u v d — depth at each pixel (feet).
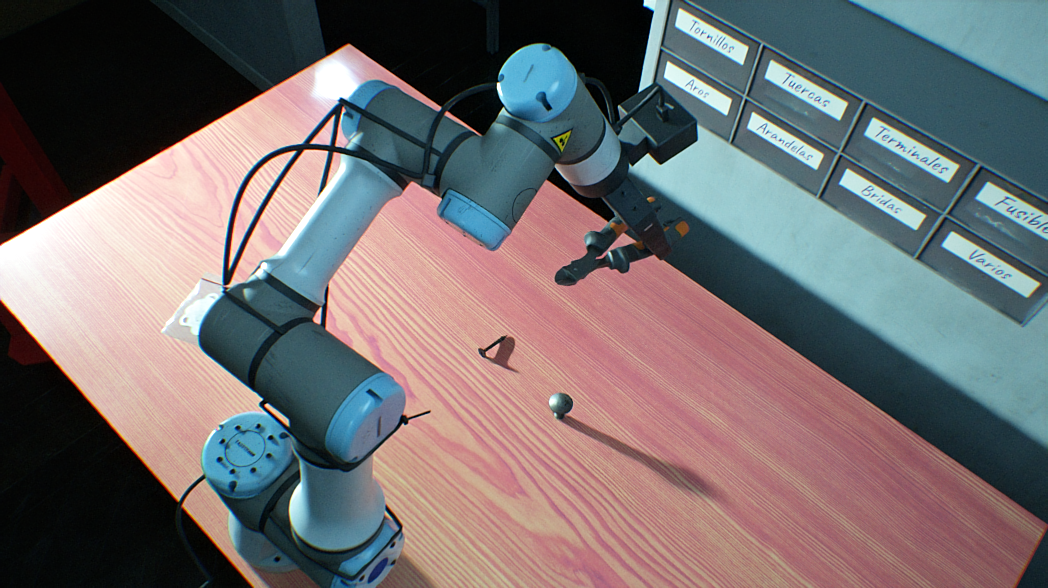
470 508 3.292
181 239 4.035
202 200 4.188
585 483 3.374
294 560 2.627
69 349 3.646
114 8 9.287
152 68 8.719
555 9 9.612
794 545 3.257
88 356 3.629
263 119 4.553
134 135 8.126
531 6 9.628
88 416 6.333
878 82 3.039
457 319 3.824
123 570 5.666
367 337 3.746
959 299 3.832
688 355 3.759
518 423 3.522
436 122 2.180
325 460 2.100
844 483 3.421
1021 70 3.019
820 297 4.487
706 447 3.491
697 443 3.501
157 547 5.768
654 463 3.439
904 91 3.015
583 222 4.205
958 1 3.033
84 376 3.570
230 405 3.517
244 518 2.718
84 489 5.992
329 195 2.219
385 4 9.536
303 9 7.280
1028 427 3.993
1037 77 2.994
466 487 3.343
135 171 4.286
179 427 3.447
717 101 3.509
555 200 4.286
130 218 4.099
